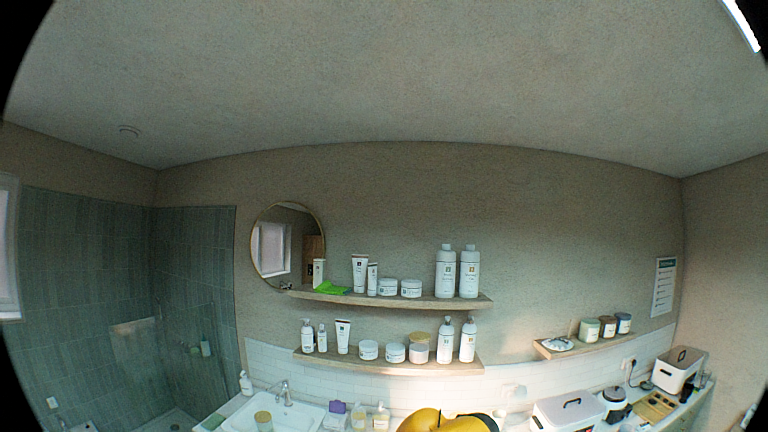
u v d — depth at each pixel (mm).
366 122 970
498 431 333
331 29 445
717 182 521
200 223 1255
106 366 627
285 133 1049
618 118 614
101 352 627
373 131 1060
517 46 451
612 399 658
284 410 968
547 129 863
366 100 795
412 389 1043
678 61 208
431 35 467
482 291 1061
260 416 853
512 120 848
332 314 1125
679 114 391
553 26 346
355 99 787
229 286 1194
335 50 526
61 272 420
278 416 956
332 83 682
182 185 1317
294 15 381
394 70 621
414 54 545
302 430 927
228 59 480
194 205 1283
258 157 1245
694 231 781
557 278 1021
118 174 957
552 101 656
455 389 1020
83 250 644
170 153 1092
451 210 1107
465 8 365
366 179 1161
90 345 543
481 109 803
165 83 477
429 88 706
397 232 1125
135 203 1160
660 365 673
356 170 1171
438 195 1119
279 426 922
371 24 436
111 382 612
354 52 539
